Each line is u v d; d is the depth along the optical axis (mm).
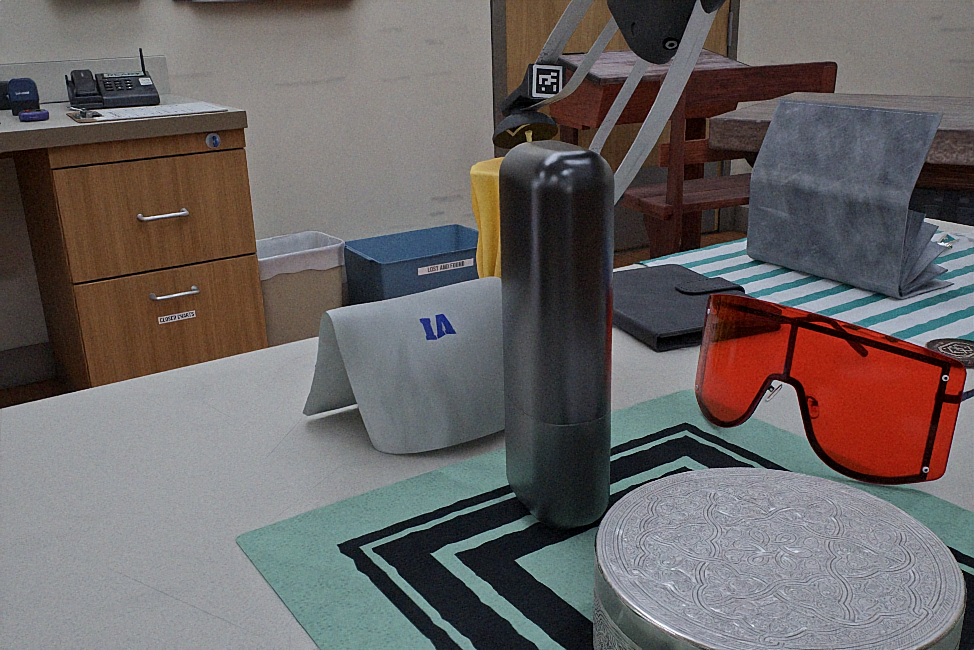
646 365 595
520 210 368
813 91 2661
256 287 2269
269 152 2804
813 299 709
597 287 369
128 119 2004
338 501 442
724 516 340
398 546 404
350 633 349
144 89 2296
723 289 692
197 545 411
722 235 3919
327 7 2787
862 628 279
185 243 2145
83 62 2442
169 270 2141
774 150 774
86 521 433
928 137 668
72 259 2019
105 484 466
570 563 388
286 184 2859
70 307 2120
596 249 363
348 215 3002
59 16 2403
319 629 352
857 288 730
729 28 3689
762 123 1624
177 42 2578
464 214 3246
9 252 2481
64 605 372
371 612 361
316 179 2909
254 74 2718
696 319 634
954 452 472
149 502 448
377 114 2966
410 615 359
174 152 2079
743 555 316
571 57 3002
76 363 2223
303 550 403
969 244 841
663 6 421
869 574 304
